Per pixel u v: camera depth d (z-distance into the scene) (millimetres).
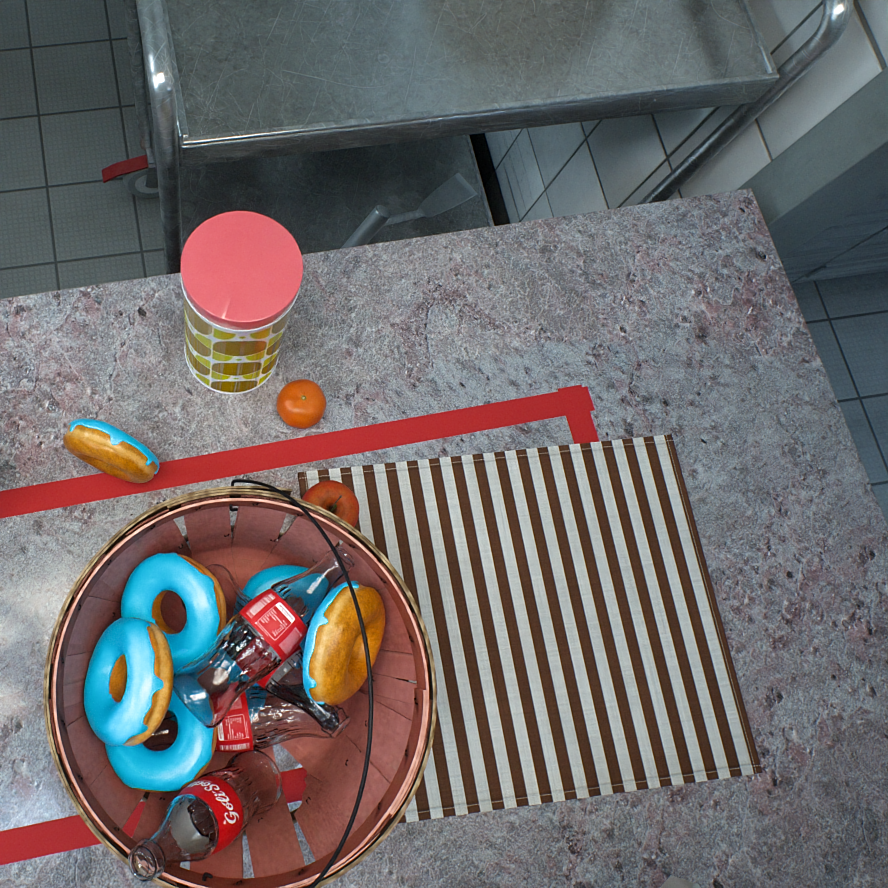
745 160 940
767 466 792
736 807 704
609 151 1203
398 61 795
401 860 678
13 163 1712
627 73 806
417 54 799
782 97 874
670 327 828
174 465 761
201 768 561
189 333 691
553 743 707
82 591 534
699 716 720
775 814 704
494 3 821
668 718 718
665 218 863
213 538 668
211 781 550
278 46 793
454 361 805
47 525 739
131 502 749
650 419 799
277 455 769
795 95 857
